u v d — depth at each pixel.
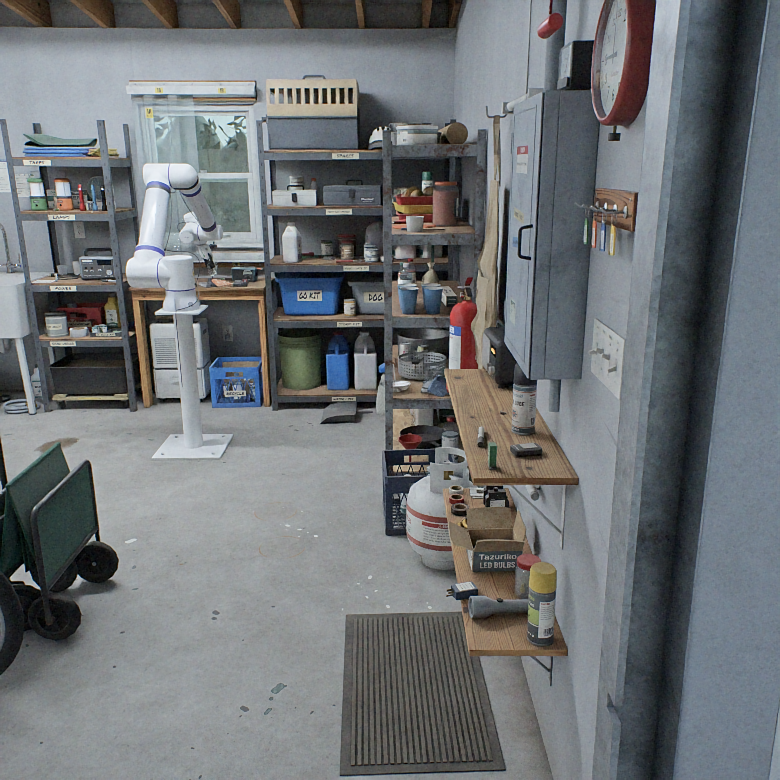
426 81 4.973
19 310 4.826
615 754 1.149
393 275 5.200
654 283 0.947
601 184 1.528
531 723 2.244
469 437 1.972
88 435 4.638
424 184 4.745
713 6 0.931
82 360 5.353
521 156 1.757
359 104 5.011
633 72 1.237
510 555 2.180
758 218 0.929
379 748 2.141
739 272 0.947
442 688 2.379
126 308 5.394
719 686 1.120
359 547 3.262
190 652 2.577
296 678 2.442
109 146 5.084
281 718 2.269
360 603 2.849
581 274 1.625
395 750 2.139
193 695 2.371
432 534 2.980
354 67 4.948
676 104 0.887
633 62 1.229
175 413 5.033
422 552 3.040
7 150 4.604
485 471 1.754
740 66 0.921
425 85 4.980
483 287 2.790
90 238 5.254
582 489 1.692
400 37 4.898
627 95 1.264
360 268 4.812
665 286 1.027
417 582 2.988
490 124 3.204
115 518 3.551
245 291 4.929
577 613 1.751
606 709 1.166
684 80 0.954
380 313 5.027
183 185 4.305
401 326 3.531
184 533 3.400
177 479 3.981
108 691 2.396
